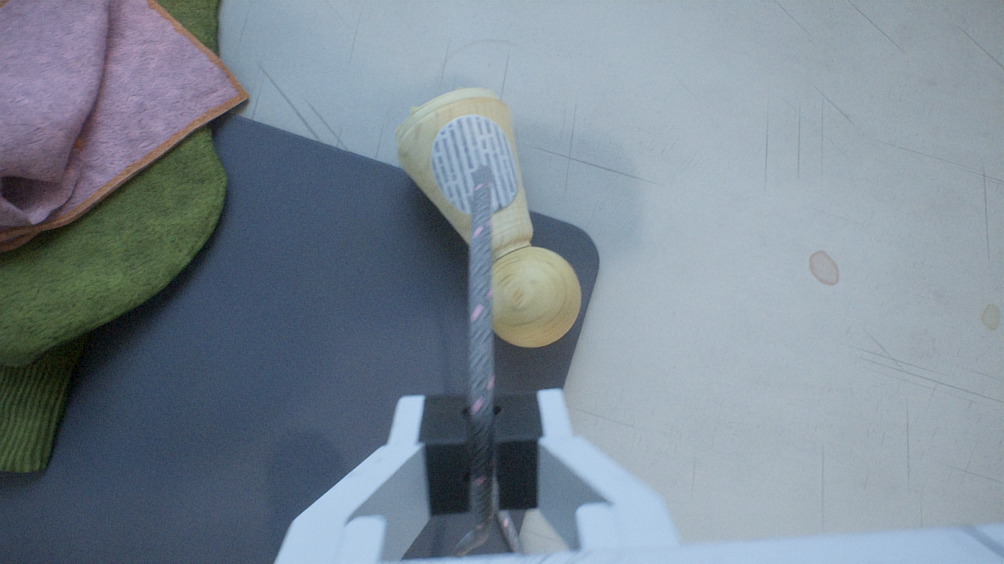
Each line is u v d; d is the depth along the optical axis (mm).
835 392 232
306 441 217
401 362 225
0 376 208
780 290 241
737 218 248
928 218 252
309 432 218
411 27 264
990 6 279
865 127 261
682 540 217
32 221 207
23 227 211
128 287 214
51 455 212
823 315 240
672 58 266
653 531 72
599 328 235
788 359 235
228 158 242
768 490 222
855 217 251
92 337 223
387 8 266
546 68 262
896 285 244
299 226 236
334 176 242
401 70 259
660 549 62
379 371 224
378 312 229
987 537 63
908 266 246
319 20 263
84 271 214
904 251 248
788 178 254
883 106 264
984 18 277
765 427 228
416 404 103
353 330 227
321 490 213
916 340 239
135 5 250
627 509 76
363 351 225
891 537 63
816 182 254
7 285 200
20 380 208
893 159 258
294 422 218
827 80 266
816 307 240
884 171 256
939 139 261
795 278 243
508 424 97
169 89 233
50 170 207
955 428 231
